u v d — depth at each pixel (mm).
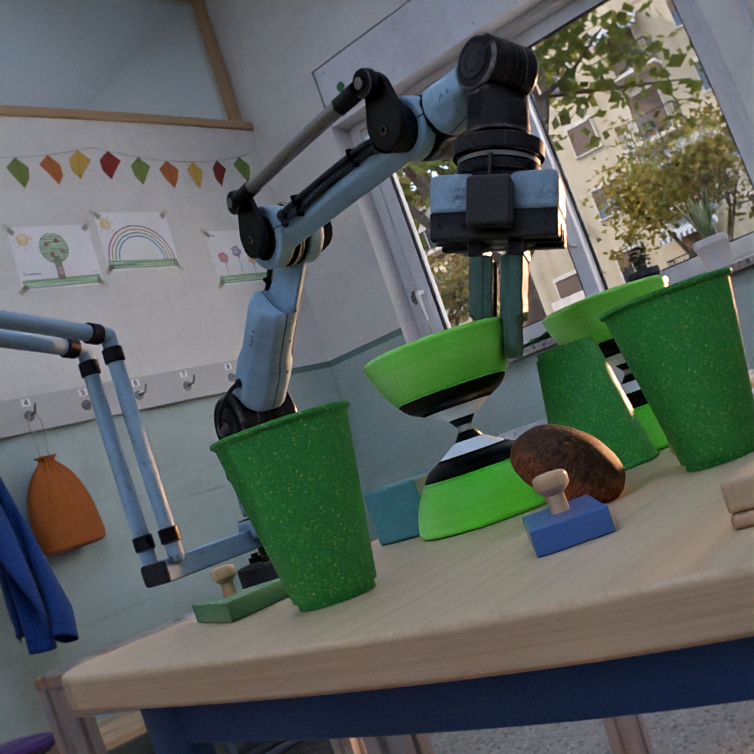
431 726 413
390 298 3251
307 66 3347
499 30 2923
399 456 3326
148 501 2696
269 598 583
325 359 3468
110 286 2838
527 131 662
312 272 3472
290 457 479
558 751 2000
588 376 677
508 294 647
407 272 3306
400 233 3310
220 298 3171
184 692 447
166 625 1145
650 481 542
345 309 3393
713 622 265
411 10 3022
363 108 3230
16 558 2148
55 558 2412
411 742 732
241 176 3443
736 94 2468
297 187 3462
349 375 3425
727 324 495
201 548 966
